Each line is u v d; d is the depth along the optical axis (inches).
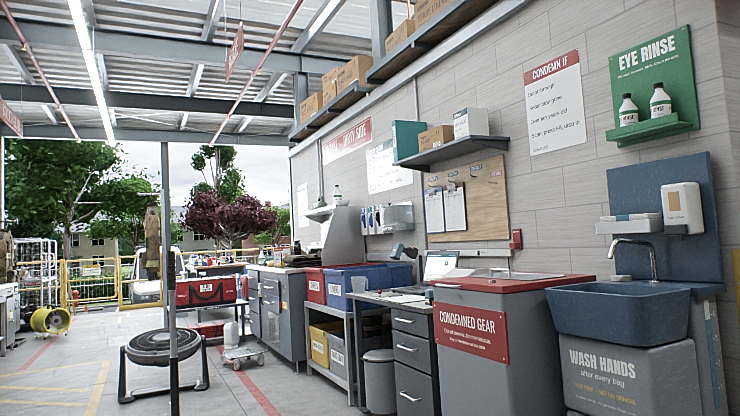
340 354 132.72
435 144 115.43
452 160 124.89
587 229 87.47
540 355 73.83
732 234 66.00
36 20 199.40
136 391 145.17
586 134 87.18
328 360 143.33
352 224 171.61
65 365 192.29
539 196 97.85
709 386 63.36
